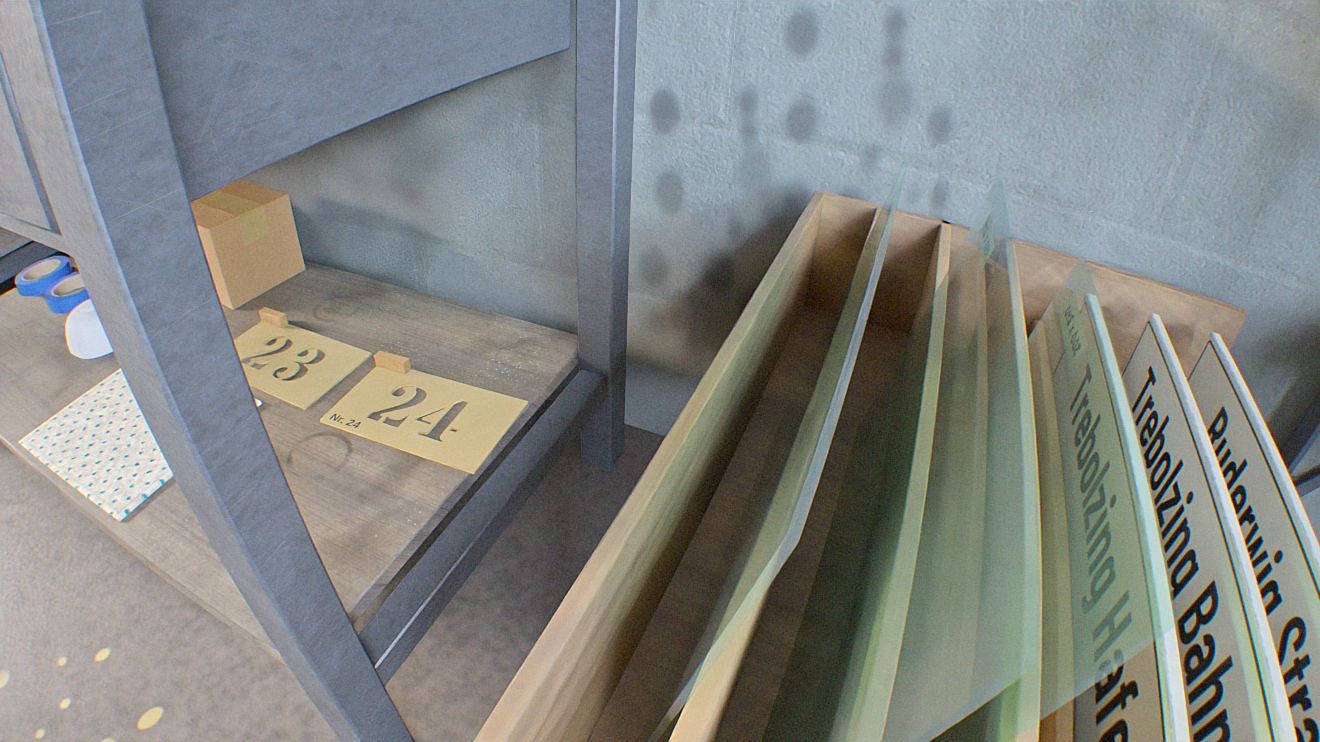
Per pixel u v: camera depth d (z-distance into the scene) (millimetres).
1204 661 345
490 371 863
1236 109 522
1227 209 575
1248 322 621
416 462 725
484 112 878
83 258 262
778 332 644
